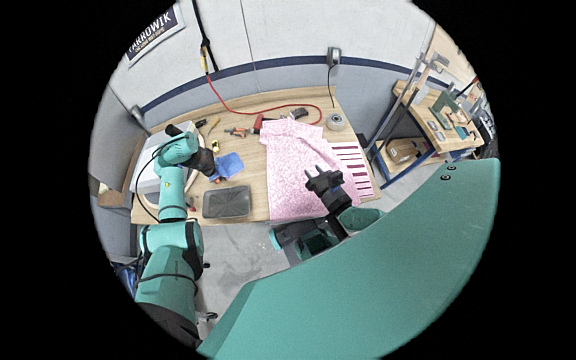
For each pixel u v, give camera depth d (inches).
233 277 41.19
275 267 43.35
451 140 23.85
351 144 27.76
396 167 50.98
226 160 26.11
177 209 9.27
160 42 12.44
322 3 14.33
